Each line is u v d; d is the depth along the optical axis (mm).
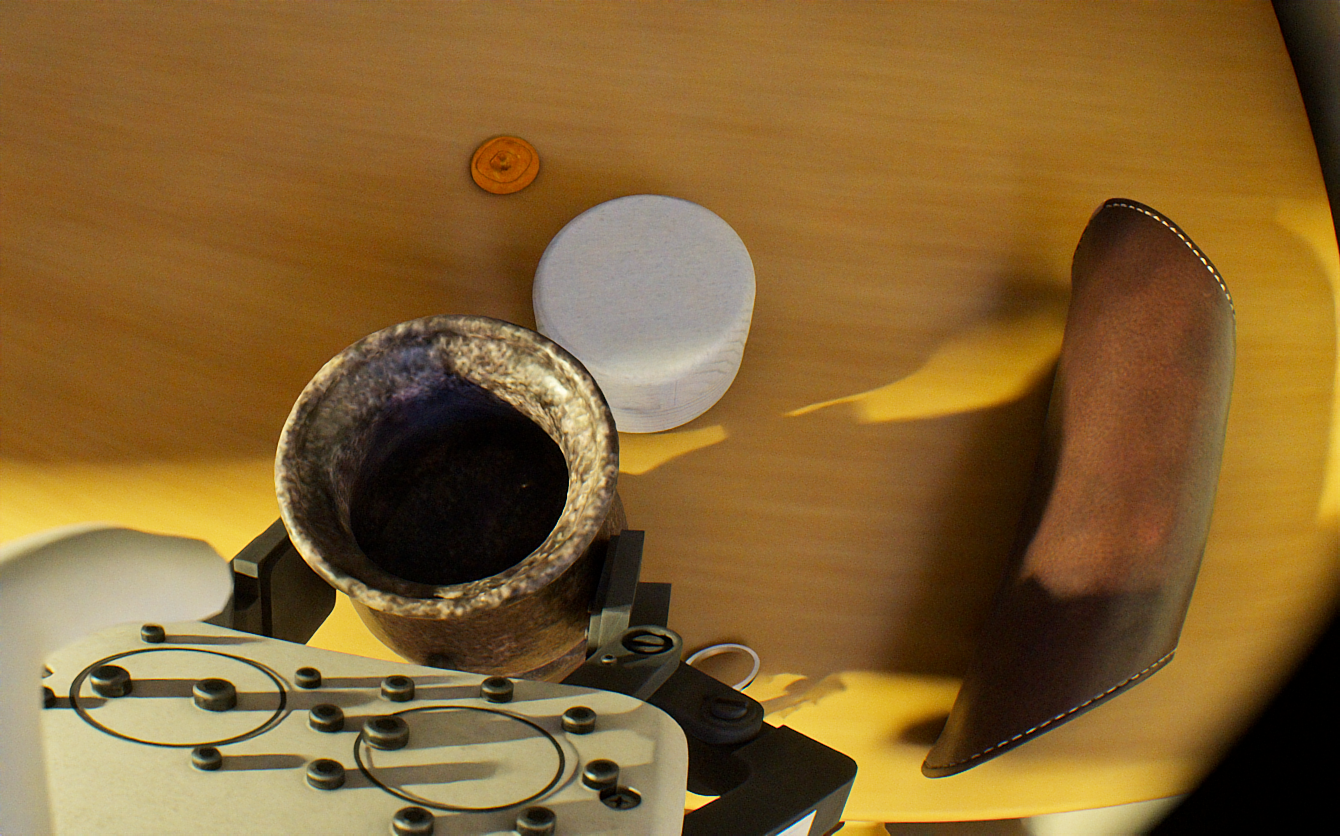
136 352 313
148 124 391
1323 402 193
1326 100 279
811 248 297
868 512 229
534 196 334
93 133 392
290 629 178
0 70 432
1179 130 288
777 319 281
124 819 80
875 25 359
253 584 170
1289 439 191
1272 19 309
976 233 285
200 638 132
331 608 201
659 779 96
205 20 431
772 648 207
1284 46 297
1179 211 265
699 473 251
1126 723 152
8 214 367
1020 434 231
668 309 250
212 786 90
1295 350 211
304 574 187
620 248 267
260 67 404
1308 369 204
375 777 95
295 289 323
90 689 110
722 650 209
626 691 128
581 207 327
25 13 460
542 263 268
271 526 188
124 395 301
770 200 314
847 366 264
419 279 318
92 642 126
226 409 293
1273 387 206
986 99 322
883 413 250
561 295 259
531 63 379
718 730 120
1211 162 274
